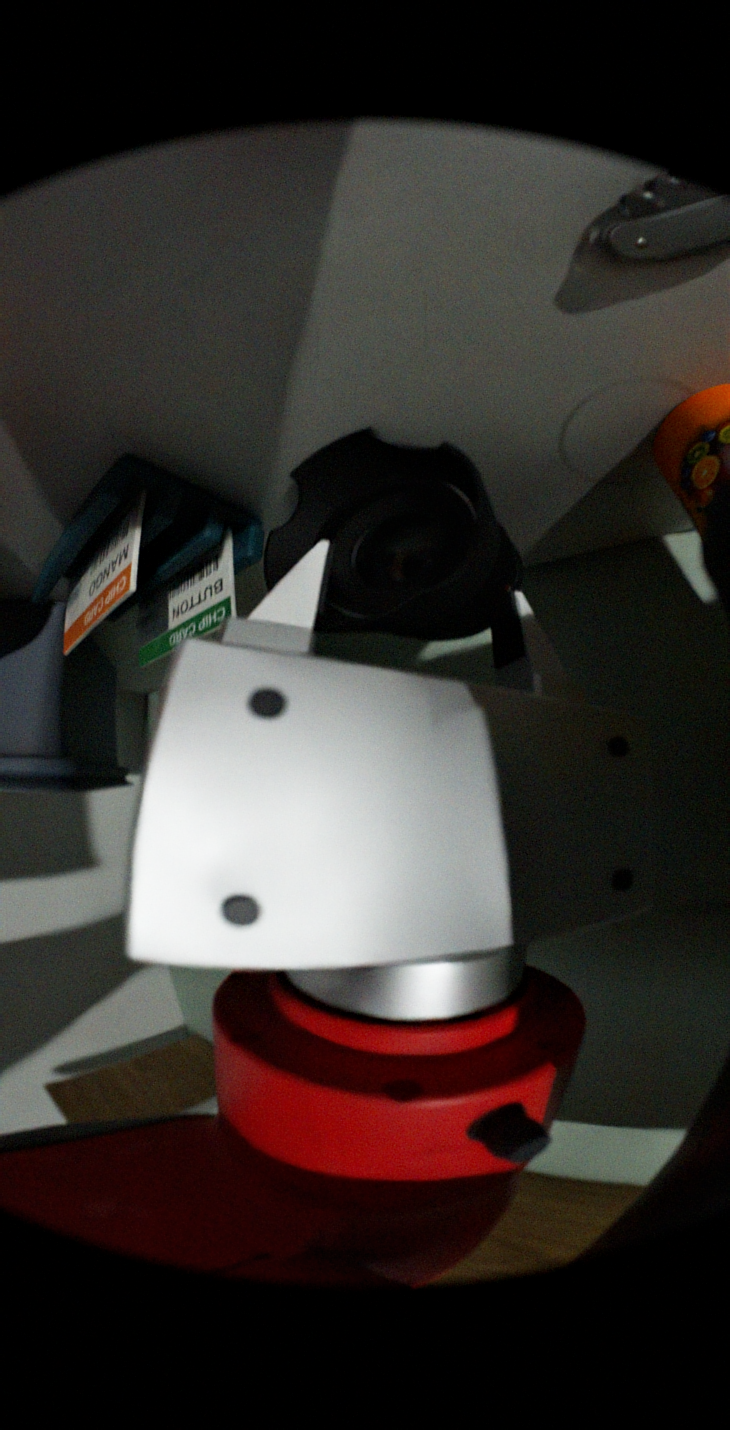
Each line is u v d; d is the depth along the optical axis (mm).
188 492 118
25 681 167
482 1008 52
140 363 61
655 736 156
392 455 109
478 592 117
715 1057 80
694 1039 93
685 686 151
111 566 118
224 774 54
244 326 55
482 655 217
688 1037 96
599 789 76
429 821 61
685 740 147
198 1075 231
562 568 195
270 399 85
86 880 340
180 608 160
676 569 157
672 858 139
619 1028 120
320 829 56
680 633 154
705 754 140
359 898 53
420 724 67
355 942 50
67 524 128
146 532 113
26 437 75
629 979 130
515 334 59
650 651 163
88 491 111
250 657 62
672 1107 73
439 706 70
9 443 74
